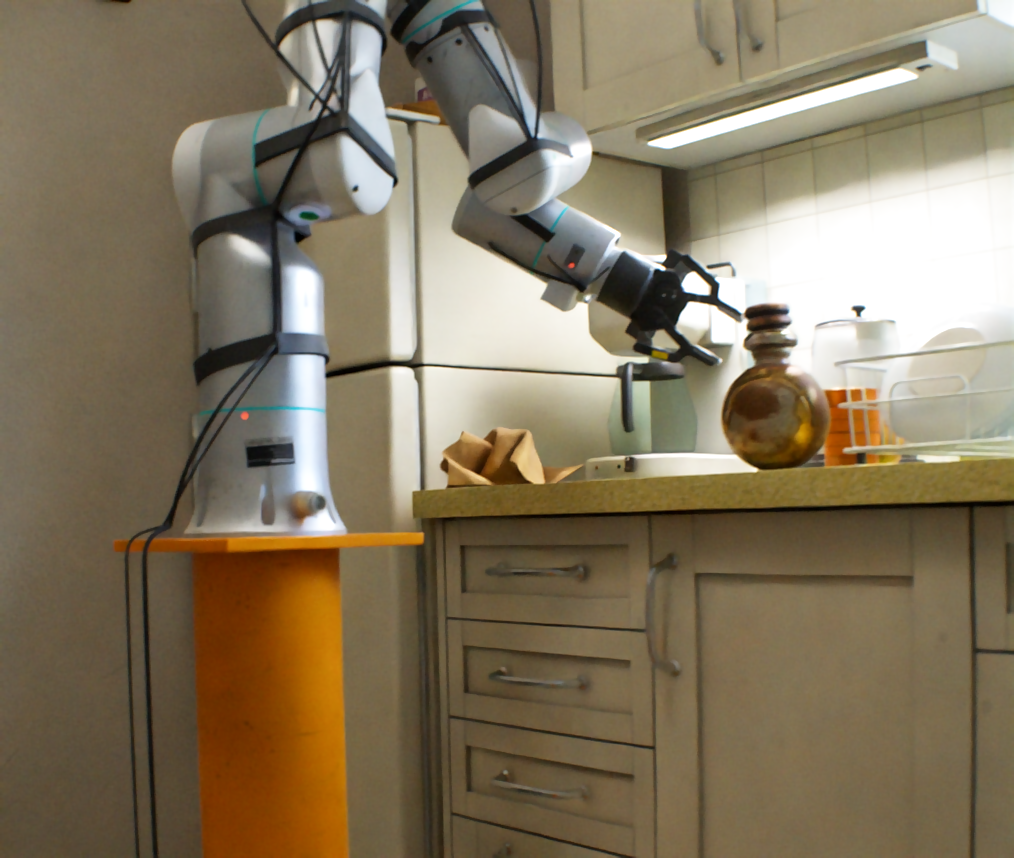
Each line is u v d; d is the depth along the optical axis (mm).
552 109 2663
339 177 1252
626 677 1700
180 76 2503
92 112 2395
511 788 1800
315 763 1280
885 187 2023
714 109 1955
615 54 2067
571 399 2225
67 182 2365
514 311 2159
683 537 1609
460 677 1964
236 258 1284
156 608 2449
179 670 2472
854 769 1416
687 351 1647
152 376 2458
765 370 1537
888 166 2017
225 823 1272
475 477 1918
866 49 1699
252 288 1281
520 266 1662
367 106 1285
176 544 1250
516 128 1474
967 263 1910
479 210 1635
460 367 2106
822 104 1952
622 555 1705
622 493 1635
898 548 1363
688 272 1636
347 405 2101
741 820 1545
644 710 1663
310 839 1274
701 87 1914
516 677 1794
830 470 1385
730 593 1560
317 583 1290
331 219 1313
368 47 1316
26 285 2316
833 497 1382
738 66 1855
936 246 1952
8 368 2294
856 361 1486
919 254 1978
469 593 1946
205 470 1304
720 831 1572
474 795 1940
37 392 2325
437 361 2065
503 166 1480
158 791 2438
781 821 1497
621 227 2308
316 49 1292
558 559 1803
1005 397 1397
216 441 1291
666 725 1633
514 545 1876
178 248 2495
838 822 1432
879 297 2041
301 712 1273
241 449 1279
